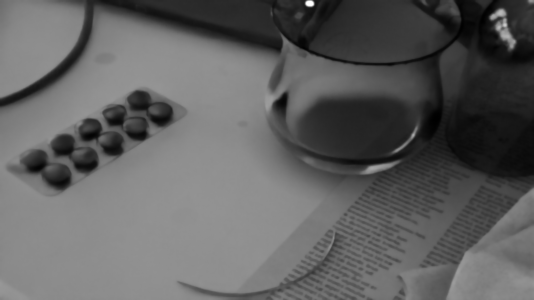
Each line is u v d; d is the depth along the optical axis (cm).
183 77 48.0
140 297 36.7
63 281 37.2
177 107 45.9
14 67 48.2
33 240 38.9
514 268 31.3
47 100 46.1
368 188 41.9
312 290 37.2
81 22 51.6
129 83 47.4
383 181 42.3
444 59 49.9
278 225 40.0
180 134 44.4
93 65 48.5
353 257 38.6
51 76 46.9
